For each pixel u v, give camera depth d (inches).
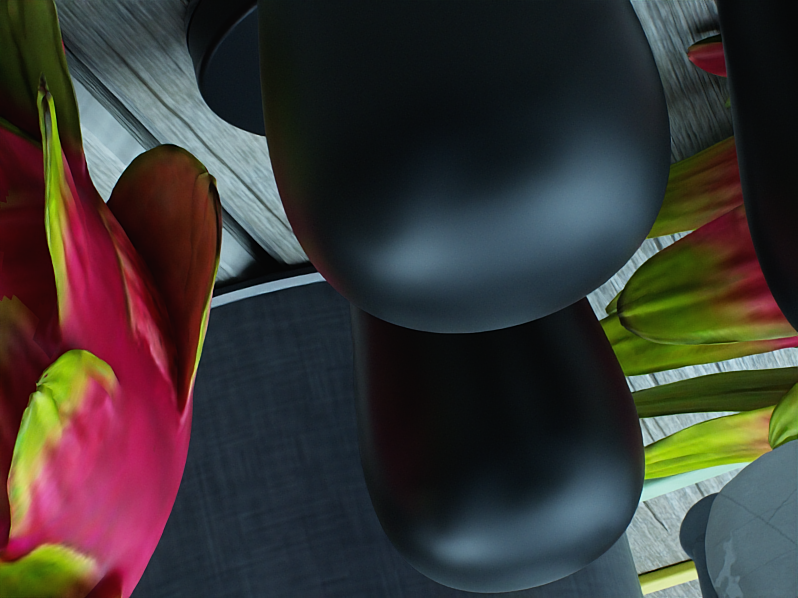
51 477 11.26
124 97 14.17
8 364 11.42
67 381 10.98
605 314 19.53
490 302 8.51
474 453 11.85
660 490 24.27
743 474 5.22
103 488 11.91
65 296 11.34
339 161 8.26
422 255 8.26
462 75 8.10
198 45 13.13
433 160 8.10
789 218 10.35
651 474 16.24
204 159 15.13
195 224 12.74
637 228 8.54
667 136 8.59
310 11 8.46
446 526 11.95
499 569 12.10
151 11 13.24
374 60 8.21
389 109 8.15
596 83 8.23
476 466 11.84
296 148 8.44
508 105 8.09
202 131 14.76
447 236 8.19
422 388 12.05
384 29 8.23
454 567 12.13
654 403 16.99
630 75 8.37
